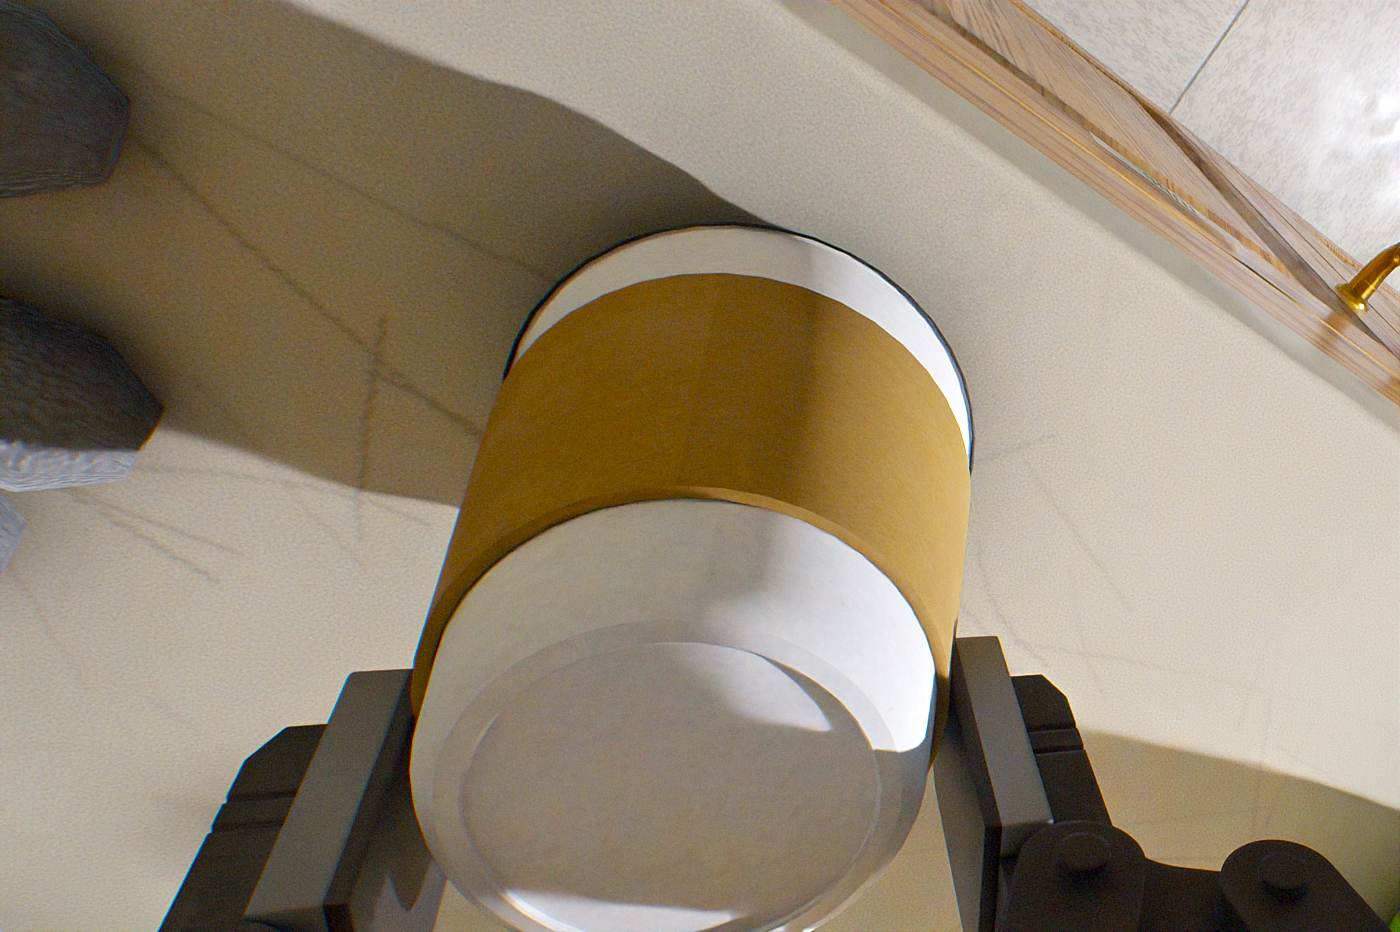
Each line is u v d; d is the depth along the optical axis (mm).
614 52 177
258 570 196
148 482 186
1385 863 307
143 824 210
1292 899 119
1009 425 222
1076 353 219
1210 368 229
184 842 214
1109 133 512
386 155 175
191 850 215
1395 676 278
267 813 113
